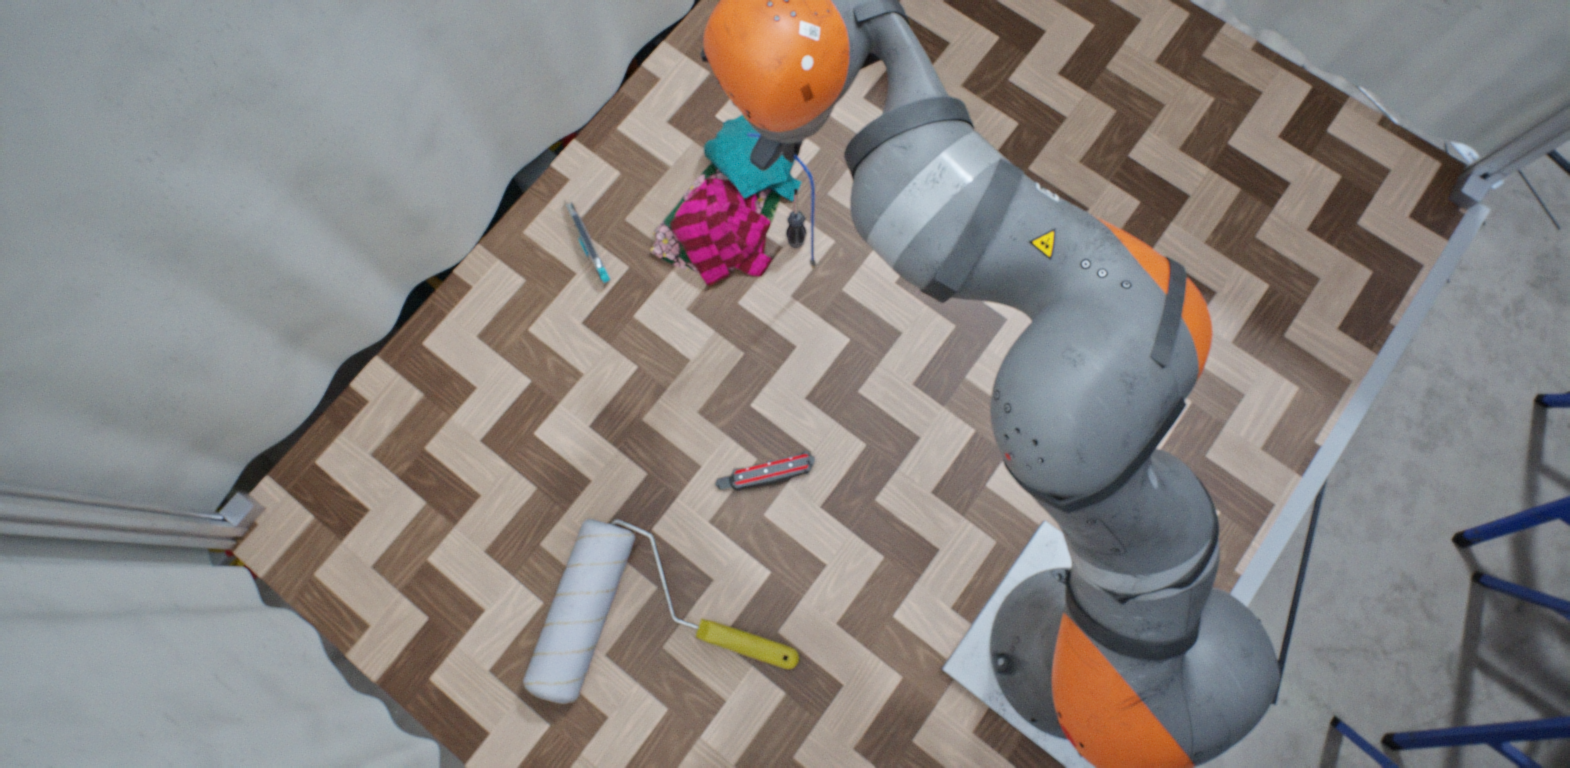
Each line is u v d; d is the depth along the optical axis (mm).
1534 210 2251
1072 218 737
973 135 745
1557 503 1807
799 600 1346
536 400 1436
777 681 1316
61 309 943
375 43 1077
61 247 910
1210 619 906
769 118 792
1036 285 753
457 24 1190
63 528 1057
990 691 1291
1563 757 1915
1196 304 736
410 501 1396
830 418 1420
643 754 1292
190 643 1078
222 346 1185
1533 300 2188
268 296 1204
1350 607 2004
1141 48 1589
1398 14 1400
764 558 1363
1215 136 1540
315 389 1419
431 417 1431
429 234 1389
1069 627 903
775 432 1415
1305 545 2037
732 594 1350
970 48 1595
